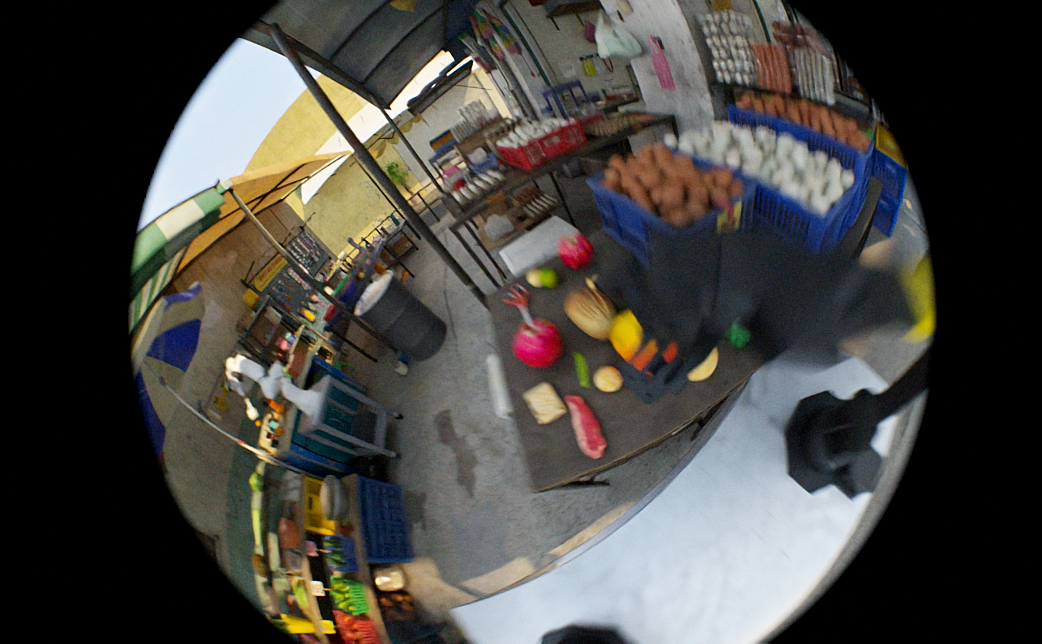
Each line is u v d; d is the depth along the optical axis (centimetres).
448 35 156.8
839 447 12.7
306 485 90.1
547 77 207.6
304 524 67.1
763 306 7.1
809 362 6.1
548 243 171.0
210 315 111.2
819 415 20.0
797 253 6.5
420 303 199.2
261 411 148.5
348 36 52.8
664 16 48.5
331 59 59.7
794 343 5.9
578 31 172.0
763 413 31.2
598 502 89.3
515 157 123.2
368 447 130.3
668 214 42.7
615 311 52.0
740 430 32.3
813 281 5.8
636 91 246.4
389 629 7.6
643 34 71.2
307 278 147.0
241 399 126.8
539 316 67.6
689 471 33.3
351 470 148.0
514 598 27.5
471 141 172.8
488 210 277.3
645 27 64.9
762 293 7.3
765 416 30.6
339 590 42.5
